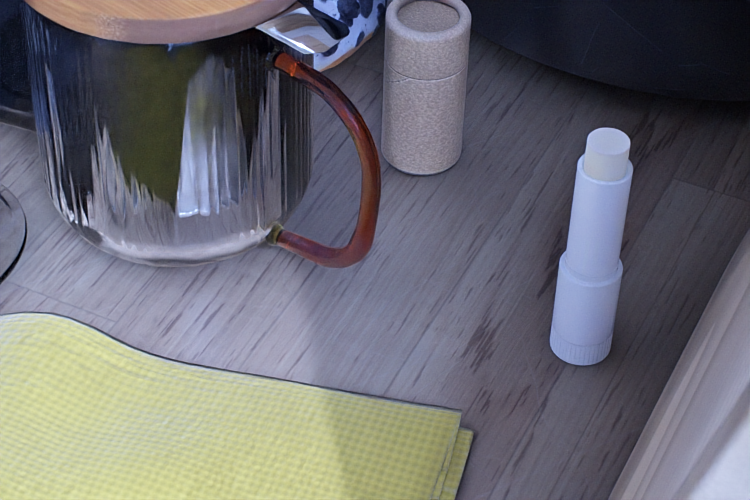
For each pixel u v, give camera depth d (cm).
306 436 49.9
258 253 56.6
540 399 52.2
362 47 64.6
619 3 58.3
